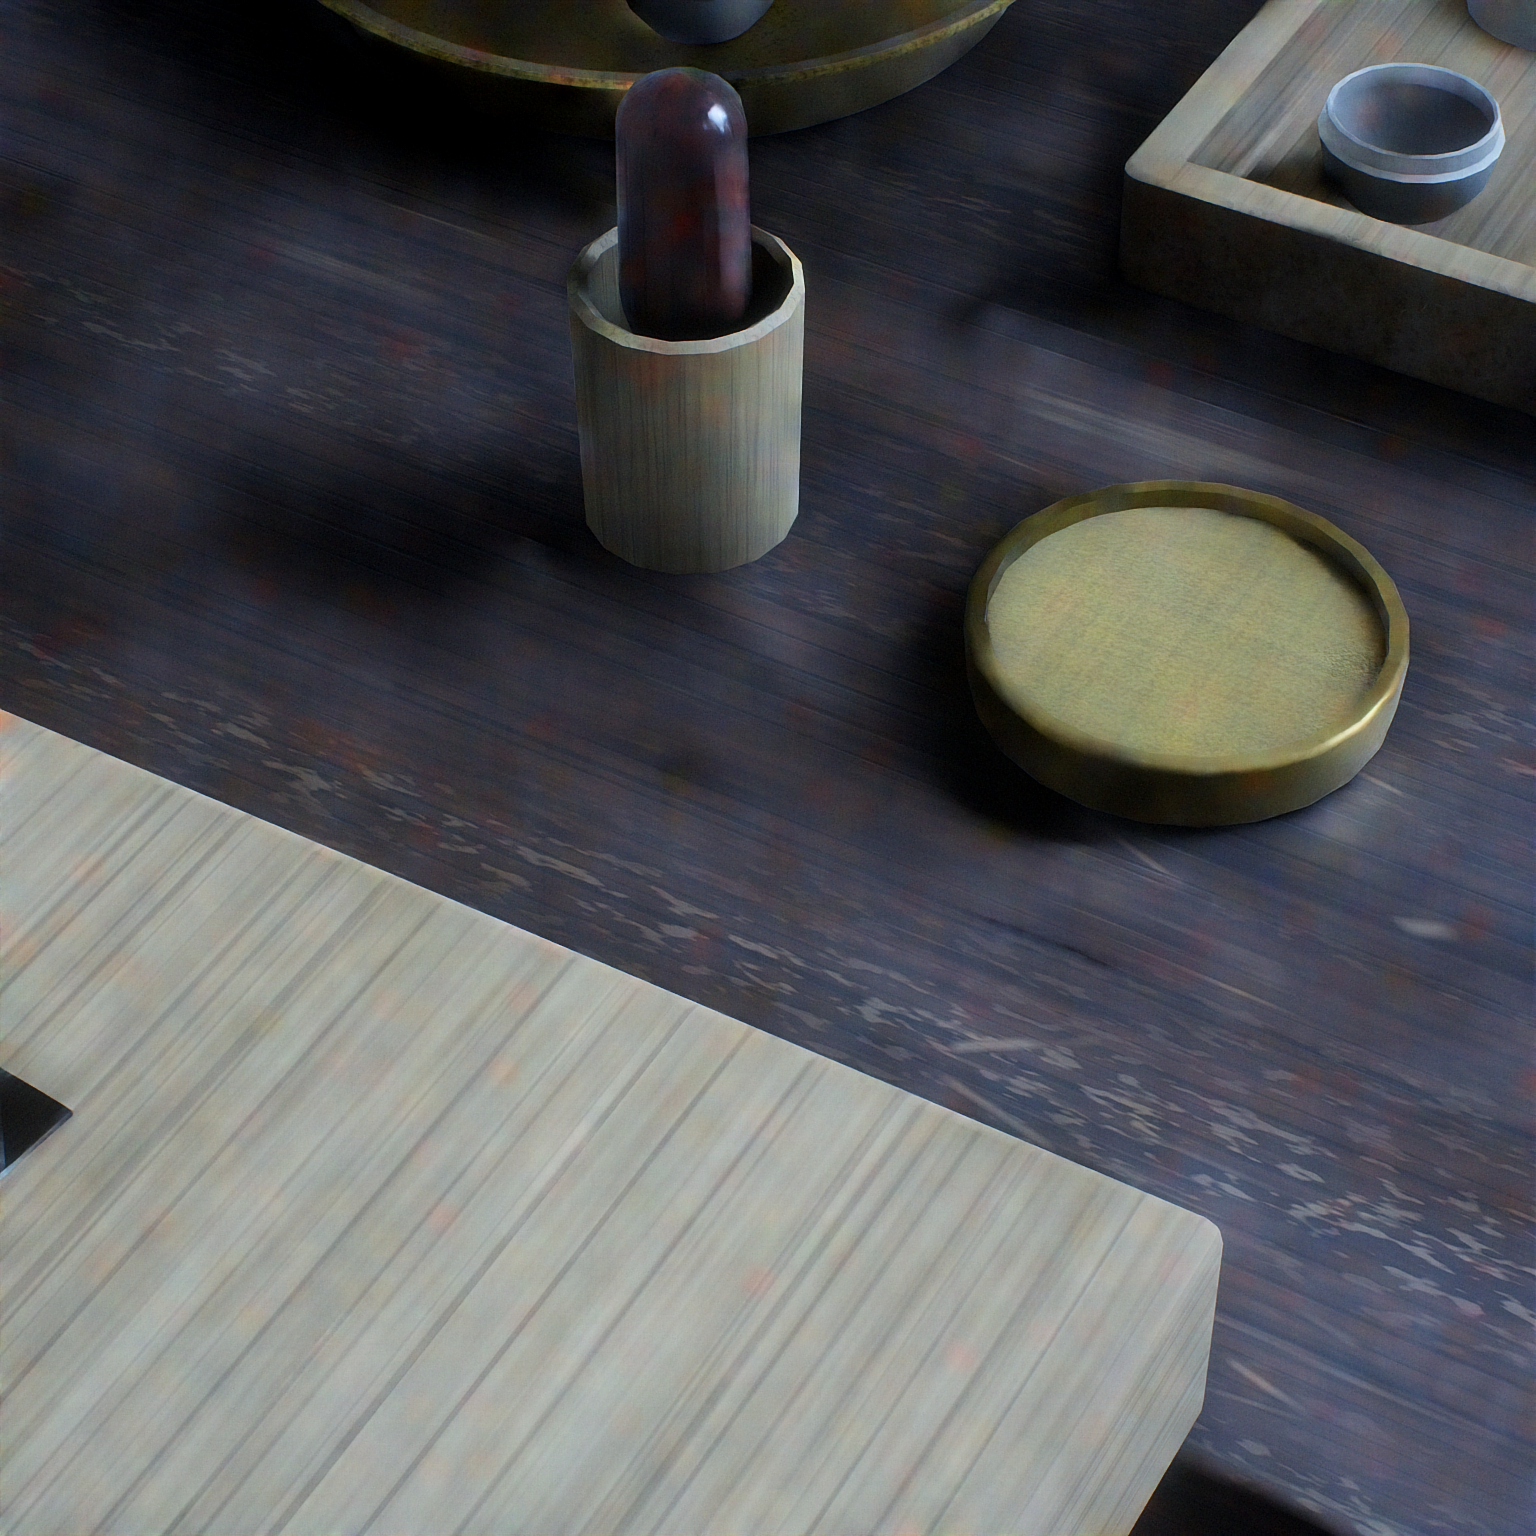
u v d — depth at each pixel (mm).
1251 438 545
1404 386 555
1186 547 512
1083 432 547
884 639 512
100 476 540
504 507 534
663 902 475
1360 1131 445
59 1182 375
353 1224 371
